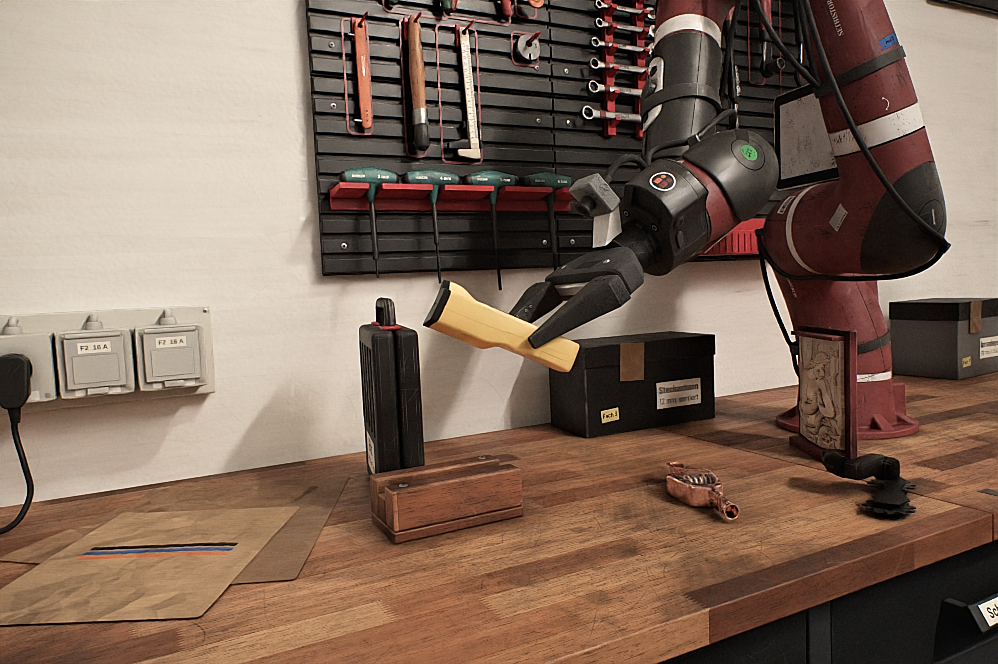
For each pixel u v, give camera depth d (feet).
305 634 1.779
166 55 3.280
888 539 2.221
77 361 2.900
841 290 3.610
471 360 4.070
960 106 6.104
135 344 3.021
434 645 1.697
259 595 2.018
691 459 3.266
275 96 3.509
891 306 5.426
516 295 4.186
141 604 1.984
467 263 3.924
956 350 5.057
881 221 2.958
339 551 2.326
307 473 3.321
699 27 2.985
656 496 2.750
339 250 3.594
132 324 3.159
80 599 2.033
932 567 2.436
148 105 3.256
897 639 2.363
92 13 3.137
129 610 1.948
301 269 3.606
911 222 2.918
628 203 2.182
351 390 3.753
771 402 4.555
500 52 3.966
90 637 1.814
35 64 3.051
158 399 3.329
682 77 2.896
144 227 3.272
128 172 3.232
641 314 4.618
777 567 2.051
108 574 2.196
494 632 1.747
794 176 3.946
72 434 3.175
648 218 2.148
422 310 3.918
